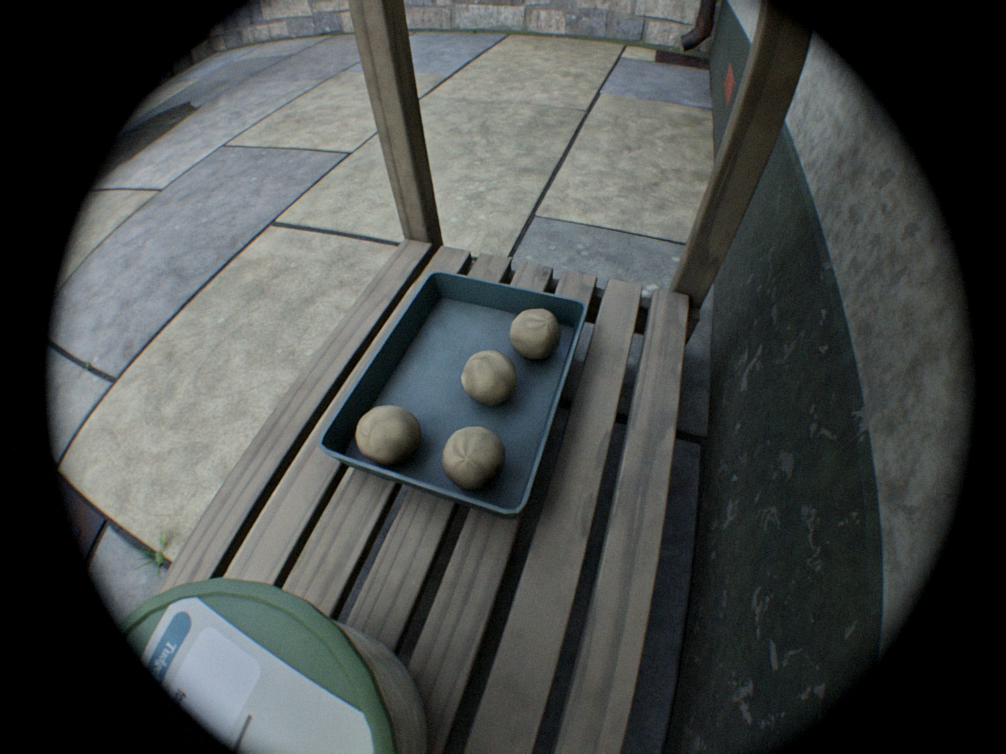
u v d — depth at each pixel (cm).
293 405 43.3
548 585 32.7
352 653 17.5
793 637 23.8
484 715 27.3
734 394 49.8
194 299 76.2
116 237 92.8
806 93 43.8
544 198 93.2
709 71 155.8
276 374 64.5
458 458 33.9
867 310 26.1
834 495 24.6
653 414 41.9
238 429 58.6
